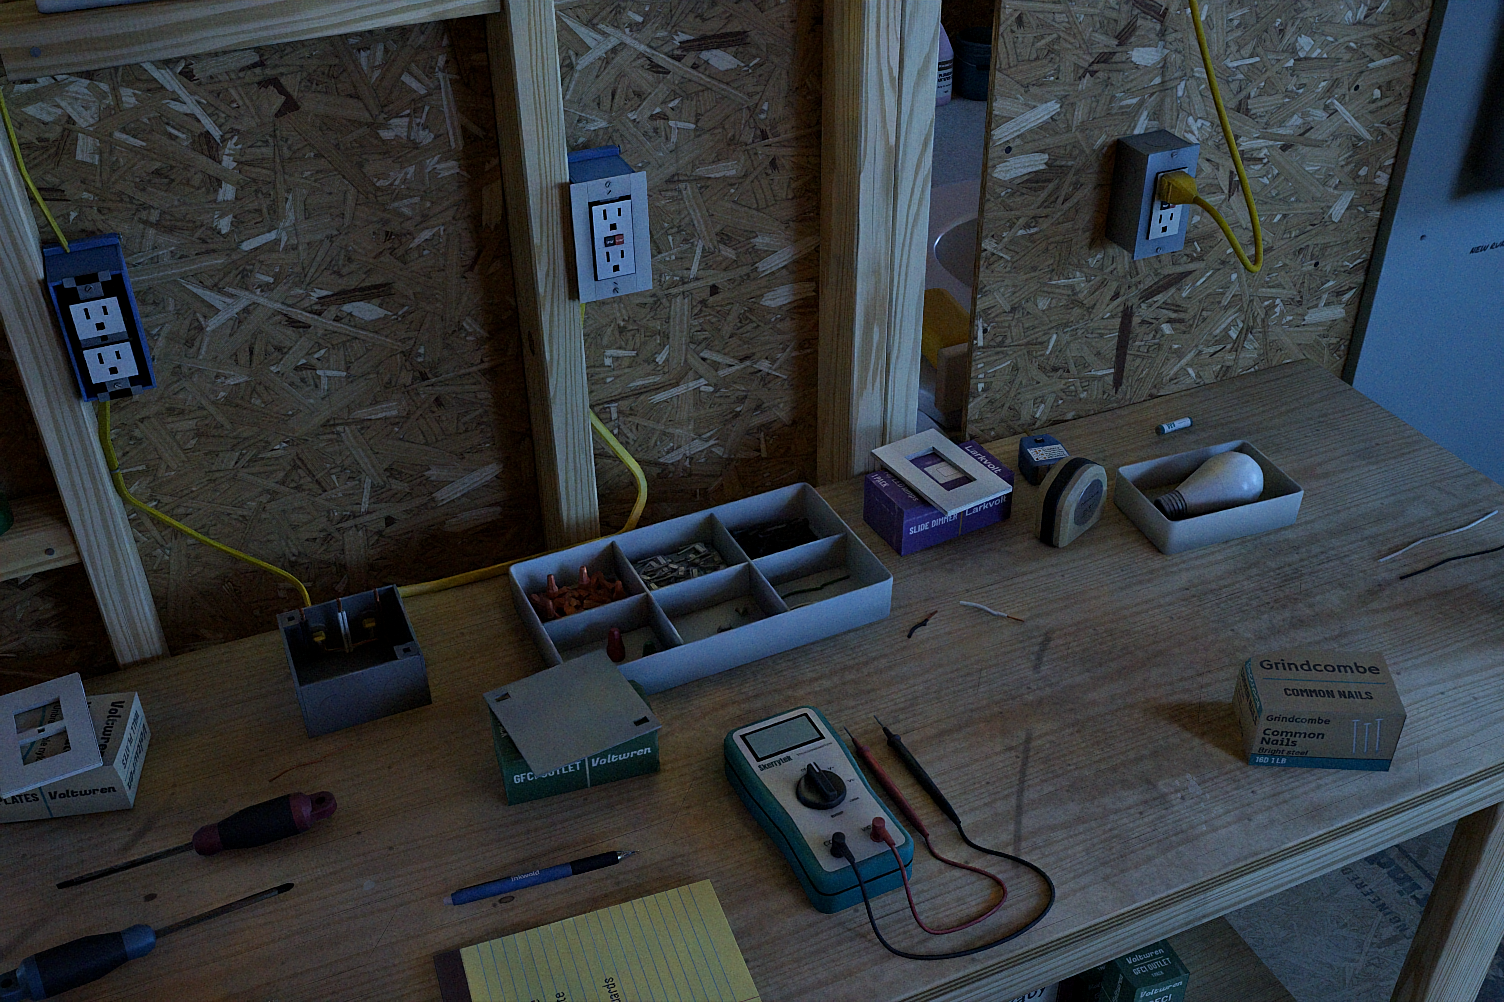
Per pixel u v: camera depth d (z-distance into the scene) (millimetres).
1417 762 1166
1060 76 1347
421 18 1111
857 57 1275
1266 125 1478
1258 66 1434
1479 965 1539
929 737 1197
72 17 1017
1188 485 1412
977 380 1503
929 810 1133
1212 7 1375
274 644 1303
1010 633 1301
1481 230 1666
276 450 1329
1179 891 1070
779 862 1094
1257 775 1157
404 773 1173
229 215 1201
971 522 1414
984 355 1489
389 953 1032
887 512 1391
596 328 1396
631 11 1246
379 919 1056
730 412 1512
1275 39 1425
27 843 1118
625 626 1299
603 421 1455
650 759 1160
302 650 1278
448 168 1255
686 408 1487
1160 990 1490
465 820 1132
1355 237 1616
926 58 1294
